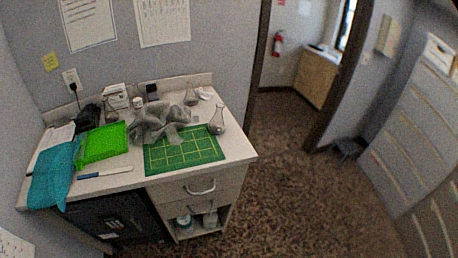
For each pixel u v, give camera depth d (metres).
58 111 0.651
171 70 0.723
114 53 0.583
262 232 1.220
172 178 0.492
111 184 0.461
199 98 0.734
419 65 0.488
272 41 1.908
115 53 0.585
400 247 0.869
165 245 1.176
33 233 0.457
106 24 0.477
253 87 0.889
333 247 1.068
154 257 1.116
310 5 1.464
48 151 0.544
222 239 1.202
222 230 1.196
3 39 0.271
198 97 0.732
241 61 0.764
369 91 1.139
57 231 0.624
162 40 0.602
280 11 1.558
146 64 0.668
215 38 0.649
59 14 0.359
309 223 1.231
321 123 1.414
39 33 0.371
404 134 0.896
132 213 0.718
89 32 0.474
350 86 1.042
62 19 0.381
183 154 0.524
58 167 0.492
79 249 0.758
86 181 0.466
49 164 0.499
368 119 1.548
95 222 0.713
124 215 0.721
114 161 0.515
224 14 0.565
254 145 1.800
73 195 0.434
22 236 0.389
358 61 0.844
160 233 1.004
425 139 0.644
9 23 0.249
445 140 0.401
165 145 0.550
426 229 0.595
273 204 1.366
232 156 0.520
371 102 1.288
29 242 0.416
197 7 0.523
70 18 0.395
